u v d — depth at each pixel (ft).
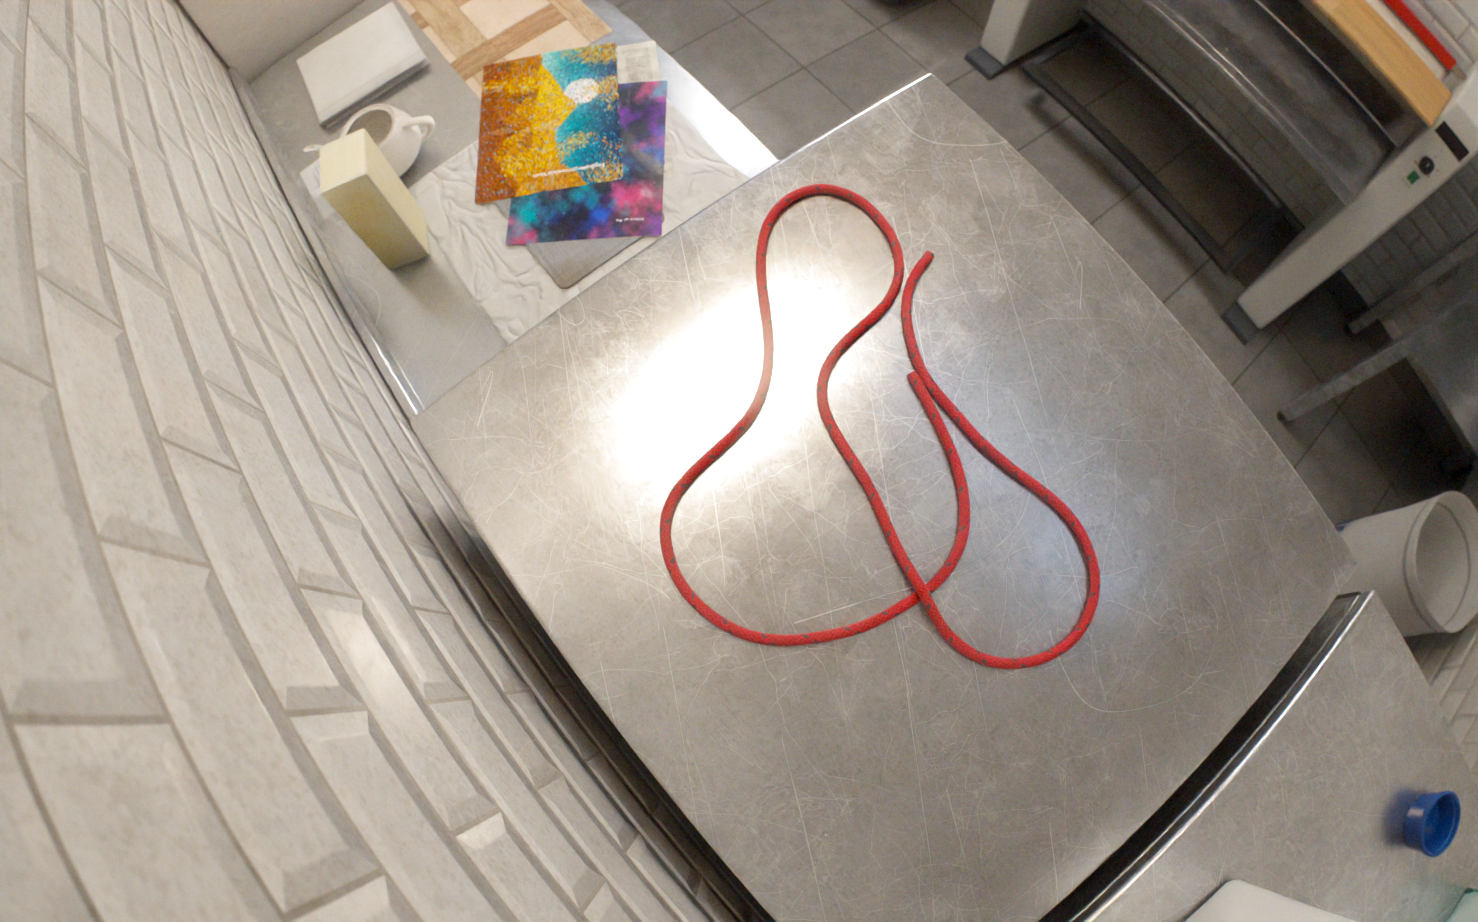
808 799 1.831
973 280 2.183
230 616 0.906
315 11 3.692
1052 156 6.782
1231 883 1.677
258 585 1.040
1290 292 5.597
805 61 7.055
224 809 0.635
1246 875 1.730
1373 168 4.303
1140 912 1.722
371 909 0.746
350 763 0.955
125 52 1.699
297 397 1.795
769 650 1.928
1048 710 1.879
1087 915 1.747
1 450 0.575
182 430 1.076
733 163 3.417
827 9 7.253
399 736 1.159
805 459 2.051
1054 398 2.092
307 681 0.999
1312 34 4.300
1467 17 3.296
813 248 2.209
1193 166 6.799
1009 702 1.886
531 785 1.543
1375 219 4.343
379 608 1.462
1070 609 1.945
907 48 7.112
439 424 2.082
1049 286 2.180
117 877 0.426
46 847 0.367
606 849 1.645
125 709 0.583
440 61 3.629
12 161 0.809
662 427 2.075
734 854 1.796
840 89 6.961
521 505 2.023
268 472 1.342
